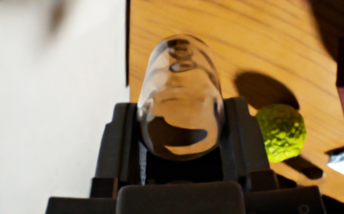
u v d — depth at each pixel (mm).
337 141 292
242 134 117
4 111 176
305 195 89
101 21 262
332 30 192
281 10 201
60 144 294
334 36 196
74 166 366
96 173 108
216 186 71
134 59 336
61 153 306
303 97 265
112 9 271
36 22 170
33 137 231
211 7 229
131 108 134
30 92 200
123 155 114
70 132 308
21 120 202
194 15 244
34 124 224
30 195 265
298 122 255
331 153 314
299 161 360
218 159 2358
